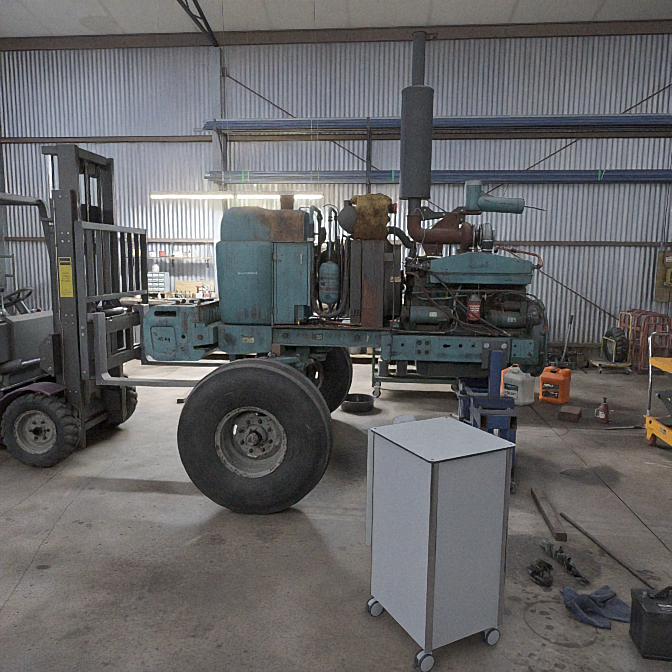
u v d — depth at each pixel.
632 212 8.495
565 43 8.279
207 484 3.430
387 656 2.261
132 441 4.836
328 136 8.685
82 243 3.960
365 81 8.636
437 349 4.051
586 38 8.244
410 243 4.159
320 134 8.730
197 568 2.882
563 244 8.554
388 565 2.381
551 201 8.585
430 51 8.489
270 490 3.392
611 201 8.503
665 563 2.979
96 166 4.522
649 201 8.456
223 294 4.151
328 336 4.149
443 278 3.978
